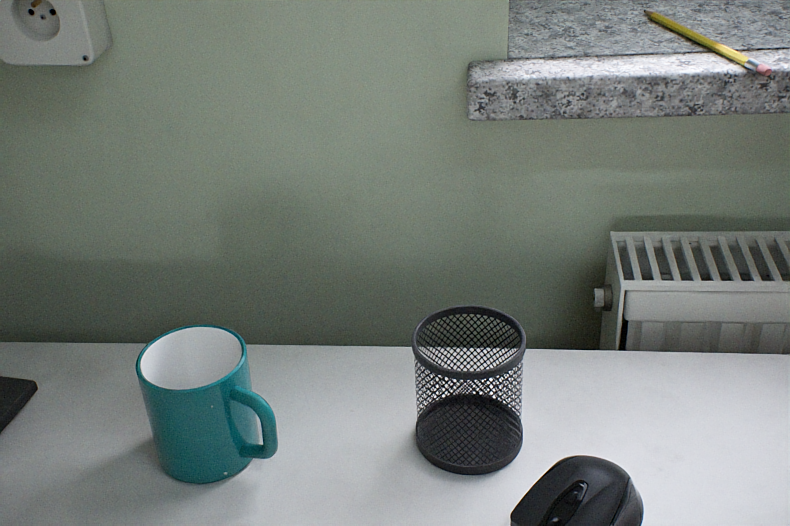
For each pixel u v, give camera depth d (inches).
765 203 36.40
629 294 33.40
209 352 29.59
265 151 37.25
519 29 36.43
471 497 27.61
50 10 33.60
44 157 38.43
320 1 33.80
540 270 38.99
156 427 27.88
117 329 42.93
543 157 36.21
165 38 35.15
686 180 36.18
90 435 30.79
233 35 34.81
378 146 36.64
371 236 38.90
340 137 36.59
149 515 27.82
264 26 34.50
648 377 31.51
